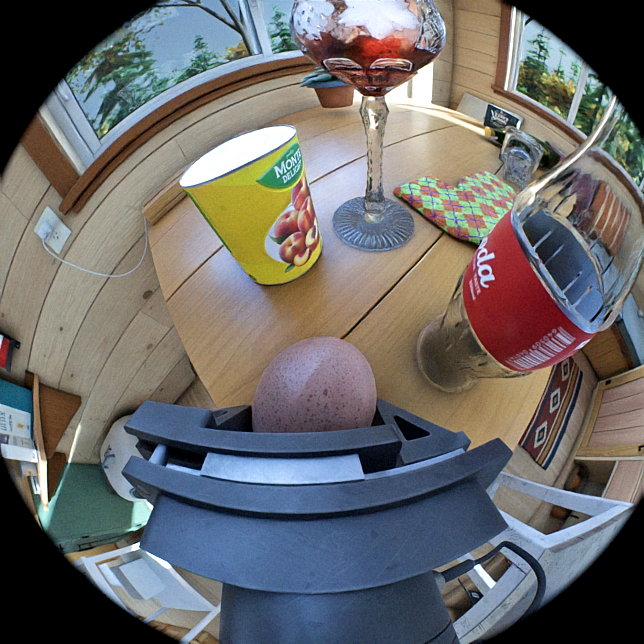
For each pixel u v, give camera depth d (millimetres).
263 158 78
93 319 349
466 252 161
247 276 176
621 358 304
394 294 153
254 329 155
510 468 559
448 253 162
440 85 585
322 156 253
